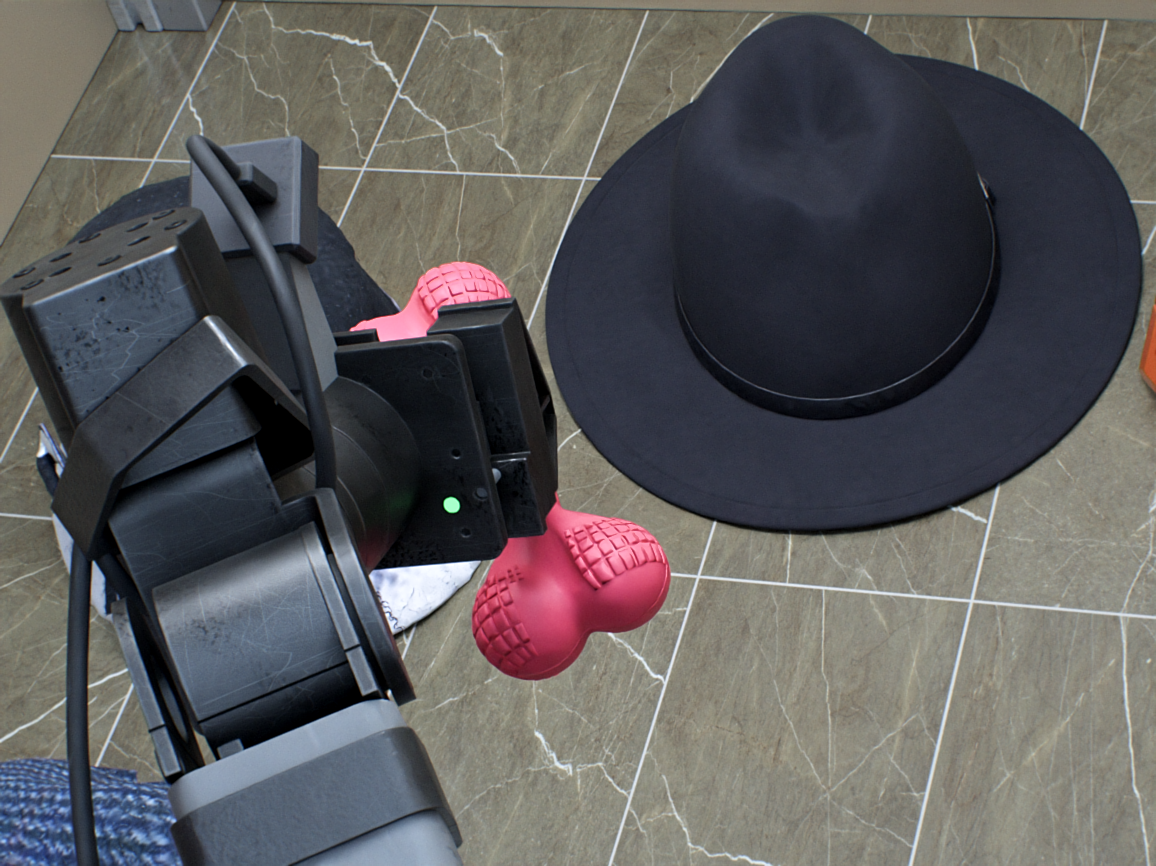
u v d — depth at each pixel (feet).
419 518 2.820
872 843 3.957
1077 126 4.797
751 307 4.378
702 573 4.340
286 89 5.318
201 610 2.256
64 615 4.554
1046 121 4.821
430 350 2.742
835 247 4.273
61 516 2.449
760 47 4.469
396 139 5.158
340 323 4.192
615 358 4.648
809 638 4.215
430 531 2.823
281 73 5.352
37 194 5.265
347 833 2.162
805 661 4.189
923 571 4.254
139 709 4.392
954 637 4.162
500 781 4.159
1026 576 4.208
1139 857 3.854
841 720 4.105
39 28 5.258
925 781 4.006
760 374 4.454
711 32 5.174
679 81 5.103
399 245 4.969
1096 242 4.597
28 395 4.911
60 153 5.330
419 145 5.134
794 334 4.370
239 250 2.674
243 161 2.697
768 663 4.200
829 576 4.285
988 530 4.280
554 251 4.878
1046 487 4.312
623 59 5.175
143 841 3.589
